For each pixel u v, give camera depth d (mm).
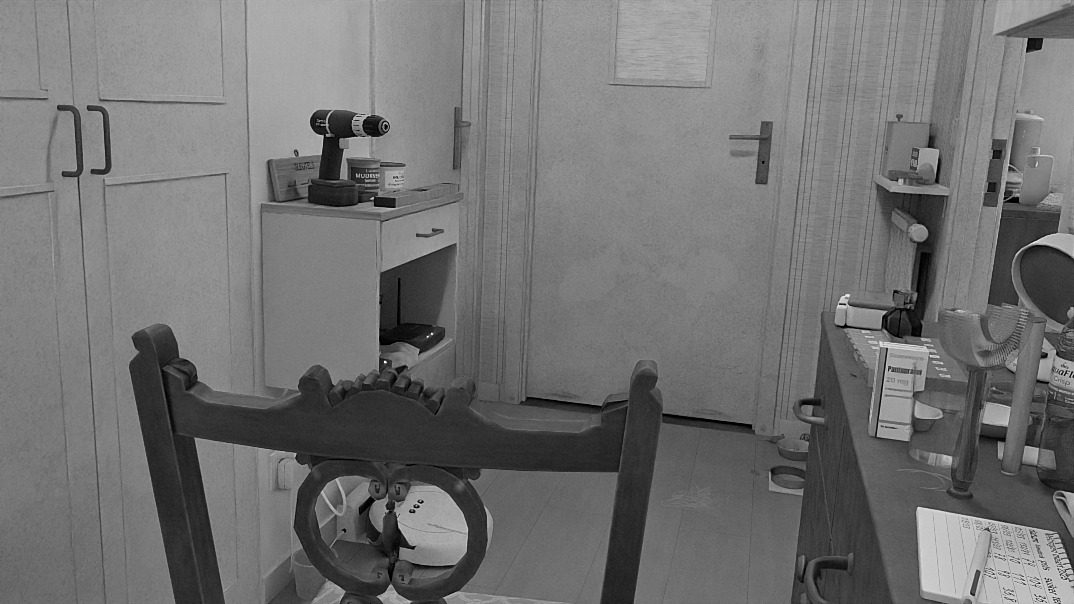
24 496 1310
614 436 685
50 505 1362
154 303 1553
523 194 3260
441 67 2934
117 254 1453
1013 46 2262
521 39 3153
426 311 2331
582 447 687
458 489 705
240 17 1726
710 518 2535
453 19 3000
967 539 696
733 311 3224
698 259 3219
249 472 1906
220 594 814
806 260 3068
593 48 3168
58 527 1382
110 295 1444
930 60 2855
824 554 1124
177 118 1567
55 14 1283
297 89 1949
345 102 2172
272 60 1842
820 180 3007
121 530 1525
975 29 2282
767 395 3179
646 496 696
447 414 680
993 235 2362
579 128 3235
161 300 1571
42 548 1354
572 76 3206
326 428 697
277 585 2044
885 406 918
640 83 3145
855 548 847
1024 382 823
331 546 2236
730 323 3235
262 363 1914
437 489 2439
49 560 1370
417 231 1997
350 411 689
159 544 1630
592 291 3340
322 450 705
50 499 1361
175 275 1602
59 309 1338
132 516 1550
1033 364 819
